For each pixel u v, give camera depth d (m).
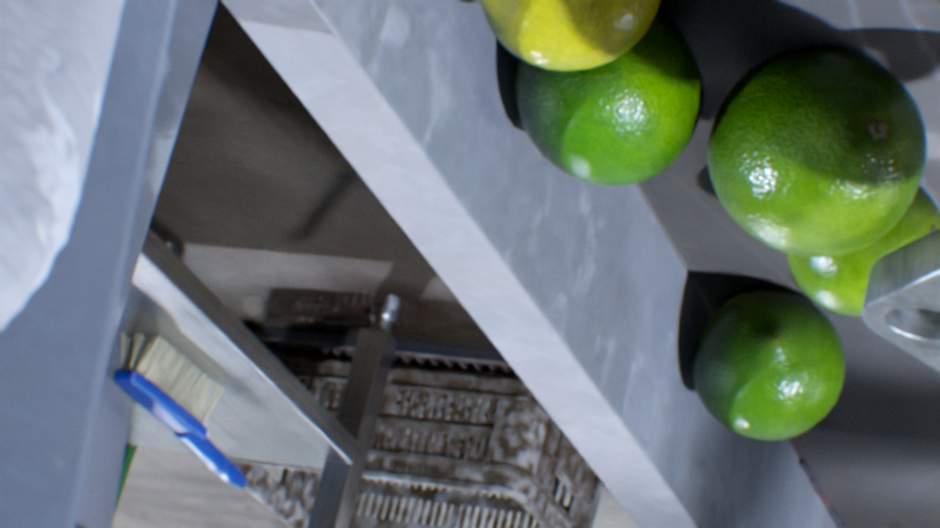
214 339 2.772
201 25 0.652
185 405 2.900
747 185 0.737
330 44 0.666
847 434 1.051
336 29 0.660
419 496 3.501
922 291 0.582
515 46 0.700
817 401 0.910
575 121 0.736
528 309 0.805
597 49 0.697
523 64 0.746
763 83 0.737
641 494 0.951
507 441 3.169
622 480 0.941
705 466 0.973
